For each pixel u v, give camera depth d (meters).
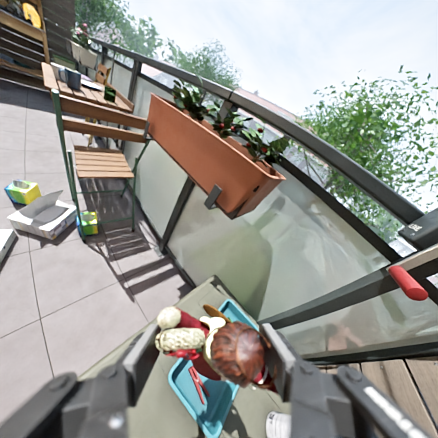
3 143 0.949
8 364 0.382
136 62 0.809
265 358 0.078
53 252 0.686
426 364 0.257
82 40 1.116
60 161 1.143
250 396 0.298
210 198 0.362
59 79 0.687
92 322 0.585
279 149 0.311
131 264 0.887
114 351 0.256
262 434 0.254
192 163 0.409
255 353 0.067
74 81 0.664
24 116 1.300
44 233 0.685
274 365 0.066
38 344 0.449
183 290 0.943
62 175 1.056
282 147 0.318
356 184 0.317
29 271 0.577
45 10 1.457
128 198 1.278
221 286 0.511
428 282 0.259
